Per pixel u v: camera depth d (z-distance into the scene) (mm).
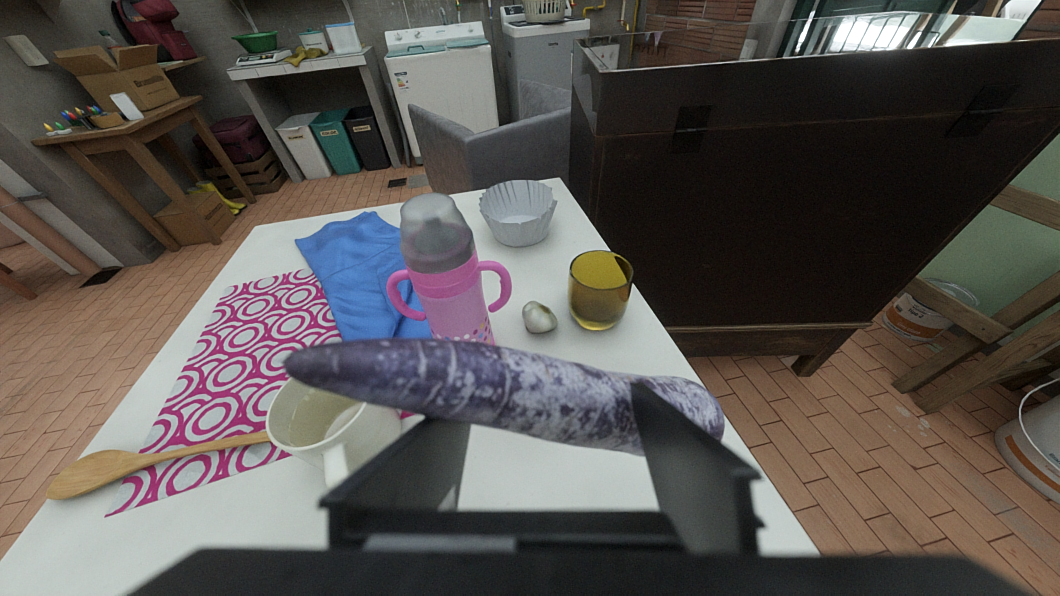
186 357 448
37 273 2035
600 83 553
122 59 1711
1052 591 733
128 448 358
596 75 573
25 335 1619
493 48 2832
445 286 294
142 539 293
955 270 1203
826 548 818
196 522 300
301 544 282
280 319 489
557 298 480
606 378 127
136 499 318
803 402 1093
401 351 83
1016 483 885
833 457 966
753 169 647
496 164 1245
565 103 1486
